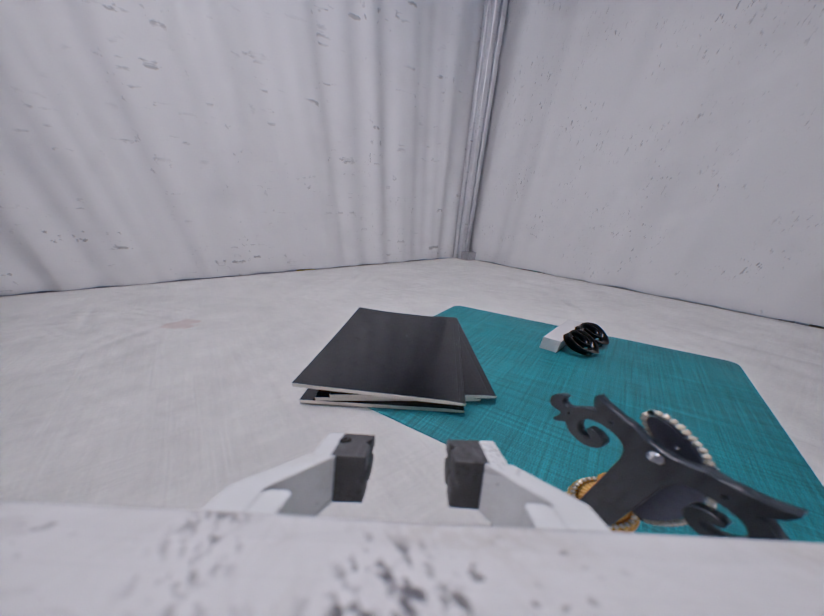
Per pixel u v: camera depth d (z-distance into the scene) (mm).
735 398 278
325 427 228
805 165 433
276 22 510
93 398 254
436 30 652
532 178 759
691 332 437
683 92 500
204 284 616
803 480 193
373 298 555
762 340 416
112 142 487
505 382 293
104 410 240
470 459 76
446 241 1009
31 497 168
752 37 428
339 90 612
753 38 428
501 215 890
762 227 488
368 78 624
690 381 304
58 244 514
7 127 423
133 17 430
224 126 550
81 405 245
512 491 66
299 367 312
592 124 620
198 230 611
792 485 189
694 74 482
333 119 637
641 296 623
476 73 731
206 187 579
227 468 190
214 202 598
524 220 820
